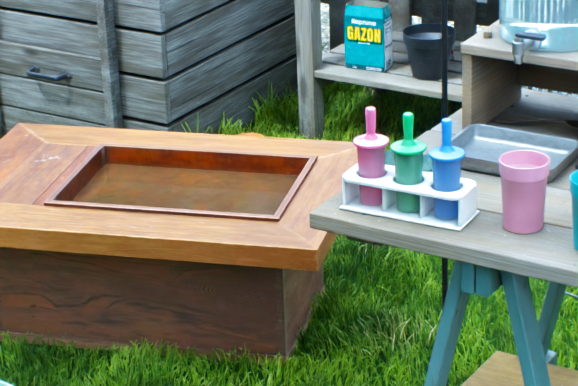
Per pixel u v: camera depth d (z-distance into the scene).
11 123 4.992
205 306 3.682
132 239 3.526
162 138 4.041
